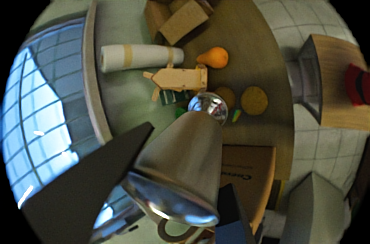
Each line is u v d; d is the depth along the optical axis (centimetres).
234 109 36.0
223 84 35.2
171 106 53.0
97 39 26.3
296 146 77.3
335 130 43.0
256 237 20.9
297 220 43.9
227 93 34.5
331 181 46.5
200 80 32.9
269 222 119.4
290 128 25.3
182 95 42.3
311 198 45.0
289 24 41.4
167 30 28.0
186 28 25.7
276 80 23.9
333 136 45.5
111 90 33.7
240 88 32.1
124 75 37.0
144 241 34.5
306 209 42.6
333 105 20.0
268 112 28.8
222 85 35.6
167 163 5.8
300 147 74.4
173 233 47.0
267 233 127.0
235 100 34.4
